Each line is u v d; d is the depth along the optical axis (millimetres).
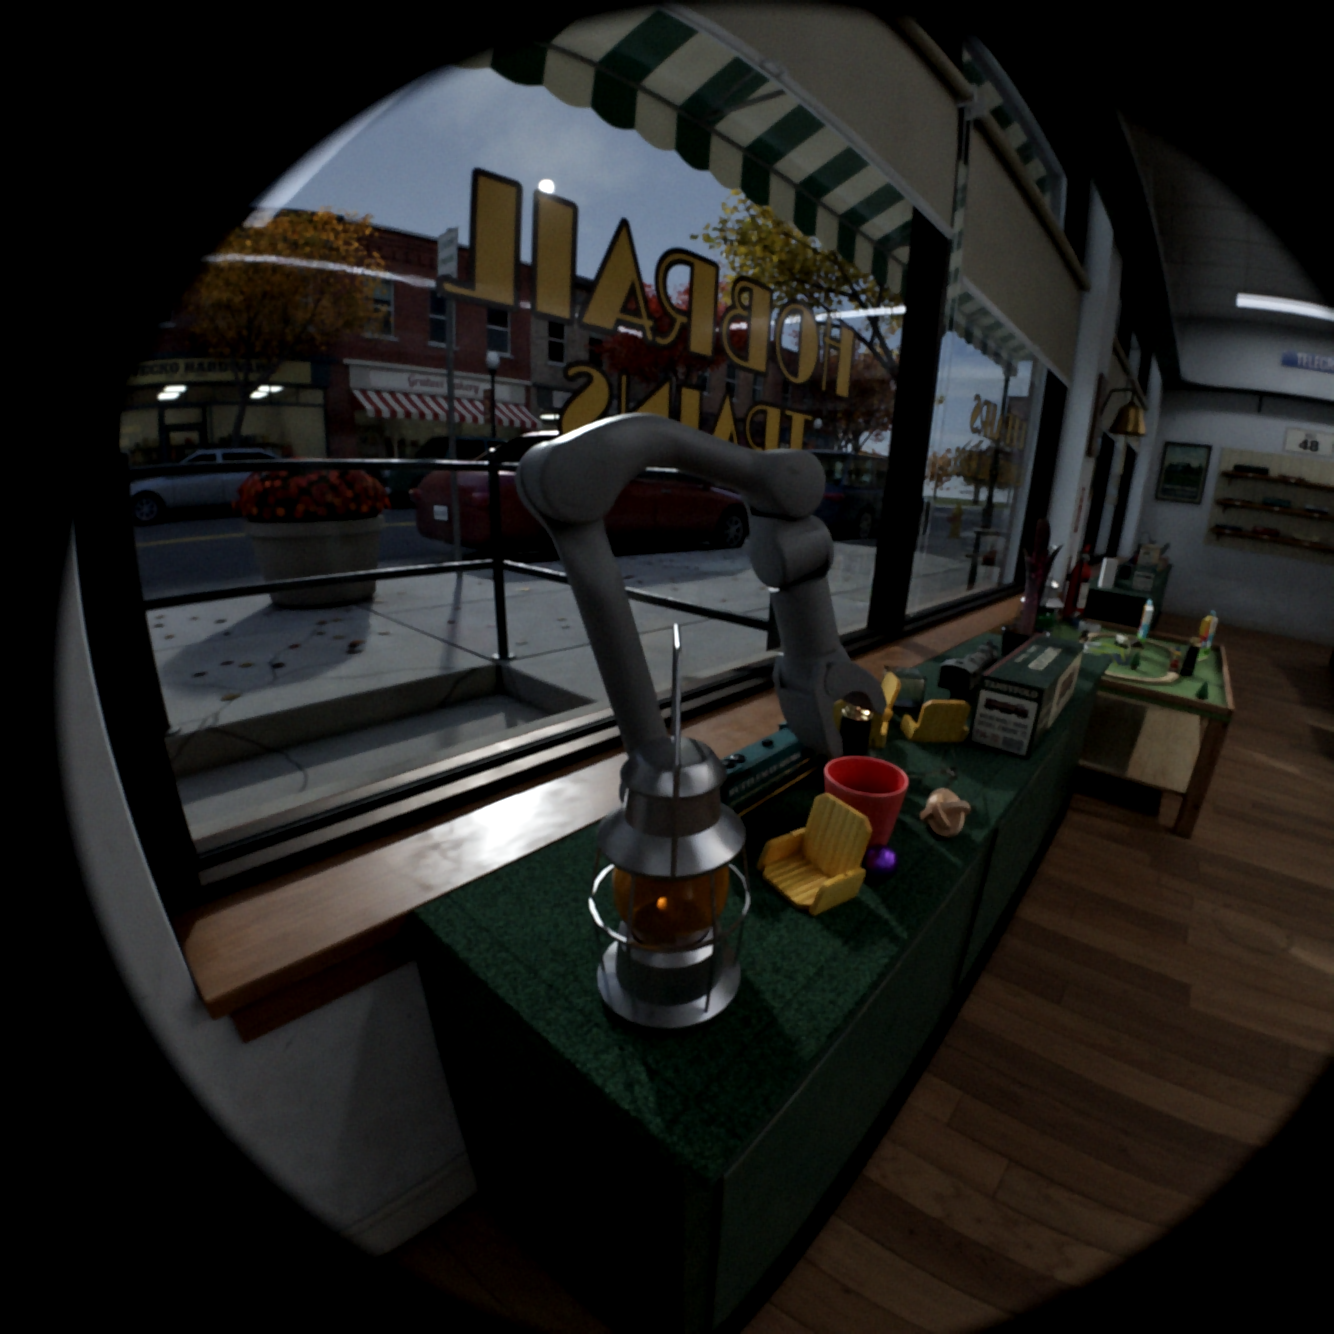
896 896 692
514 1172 652
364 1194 656
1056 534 3159
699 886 672
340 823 713
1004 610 2527
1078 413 2951
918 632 2015
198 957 499
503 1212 758
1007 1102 1013
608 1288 589
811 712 678
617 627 532
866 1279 727
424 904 622
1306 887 1642
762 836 794
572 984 538
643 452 491
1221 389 5520
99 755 385
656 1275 487
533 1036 490
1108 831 1948
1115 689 1965
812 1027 511
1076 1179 864
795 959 589
